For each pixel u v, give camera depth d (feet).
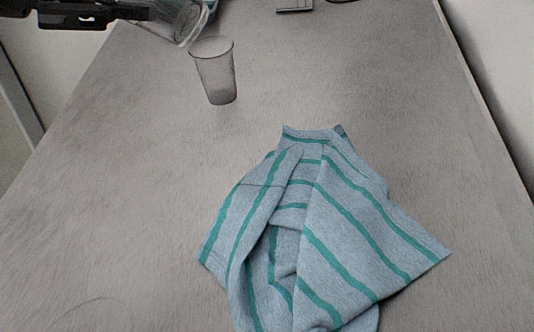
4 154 5.525
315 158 2.423
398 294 1.847
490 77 2.573
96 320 1.799
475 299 1.824
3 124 5.322
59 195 2.286
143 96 2.885
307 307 1.720
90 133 2.632
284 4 3.650
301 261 1.877
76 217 2.180
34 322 1.809
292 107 2.764
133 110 2.782
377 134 2.563
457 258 1.964
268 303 1.808
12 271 1.979
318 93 2.863
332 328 1.708
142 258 2.002
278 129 2.617
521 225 1.874
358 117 2.678
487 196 2.213
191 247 2.039
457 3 3.127
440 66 3.056
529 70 2.048
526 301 1.812
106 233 2.106
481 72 2.726
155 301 1.850
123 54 3.264
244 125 2.651
